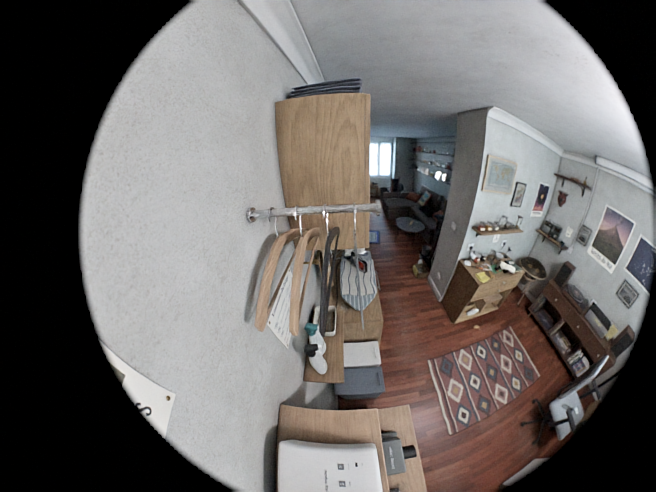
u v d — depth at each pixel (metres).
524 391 0.708
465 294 1.568
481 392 0.915
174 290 0.120
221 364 0.166
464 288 1.597
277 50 0.300
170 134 0.097
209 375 0.126
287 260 0.601
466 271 1.582
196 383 0.092
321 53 0.478
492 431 0.491
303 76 0.587
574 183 1.010
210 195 0.213
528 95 0.472
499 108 0.874
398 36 0.359
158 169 0.092
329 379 0.532
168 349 0.075
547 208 1.544
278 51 0.308
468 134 1.308
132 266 0.056
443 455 0.441
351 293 1.152
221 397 0.123
